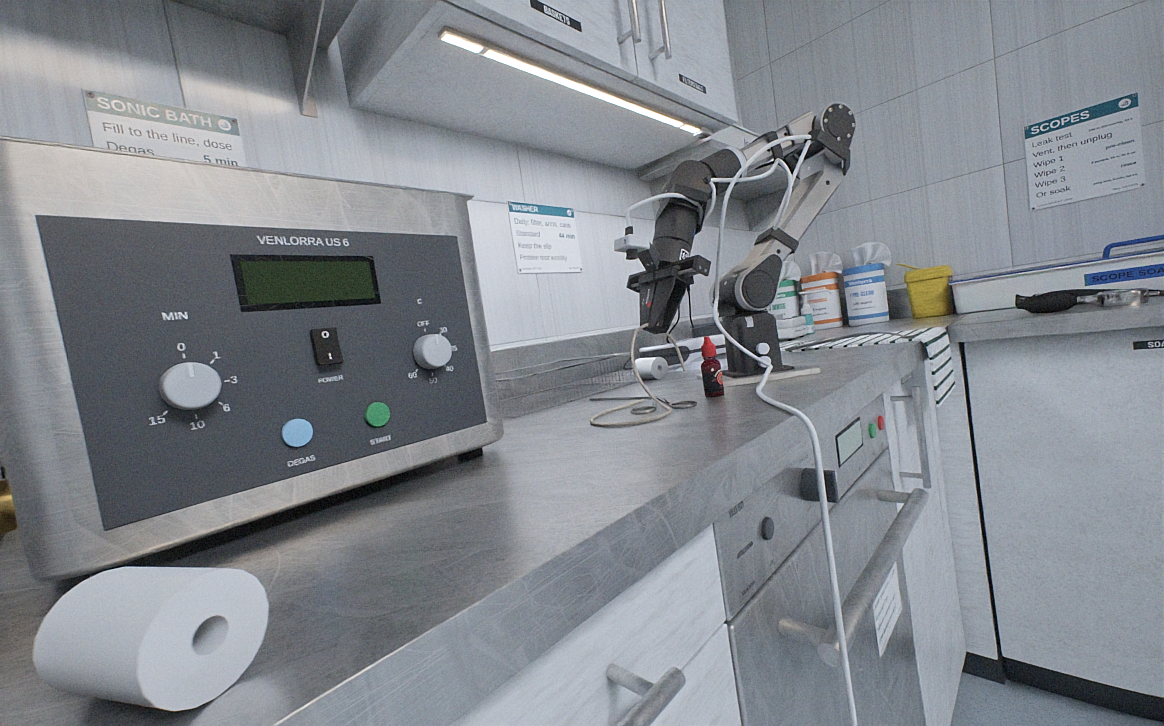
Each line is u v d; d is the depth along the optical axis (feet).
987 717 3.686
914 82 5.055
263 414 1.094
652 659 1.127
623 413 1.984
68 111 1.912
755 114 6.184
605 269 4.158
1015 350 3.484
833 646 1.446
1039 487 3.509
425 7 2.059
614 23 2.731
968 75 4.771
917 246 5.229
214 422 1.029
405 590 0.726
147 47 2.095
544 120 3.222
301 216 1.182
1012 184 4.667
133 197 0.967
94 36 1.980
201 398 0.972
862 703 2.117
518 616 0.707
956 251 5.015
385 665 0.568
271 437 1.102
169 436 0.977
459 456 1.583
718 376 2.022
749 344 2.300
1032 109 4.512
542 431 1.861
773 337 2.296
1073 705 3.686
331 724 0.523
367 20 2.412
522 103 2.949
